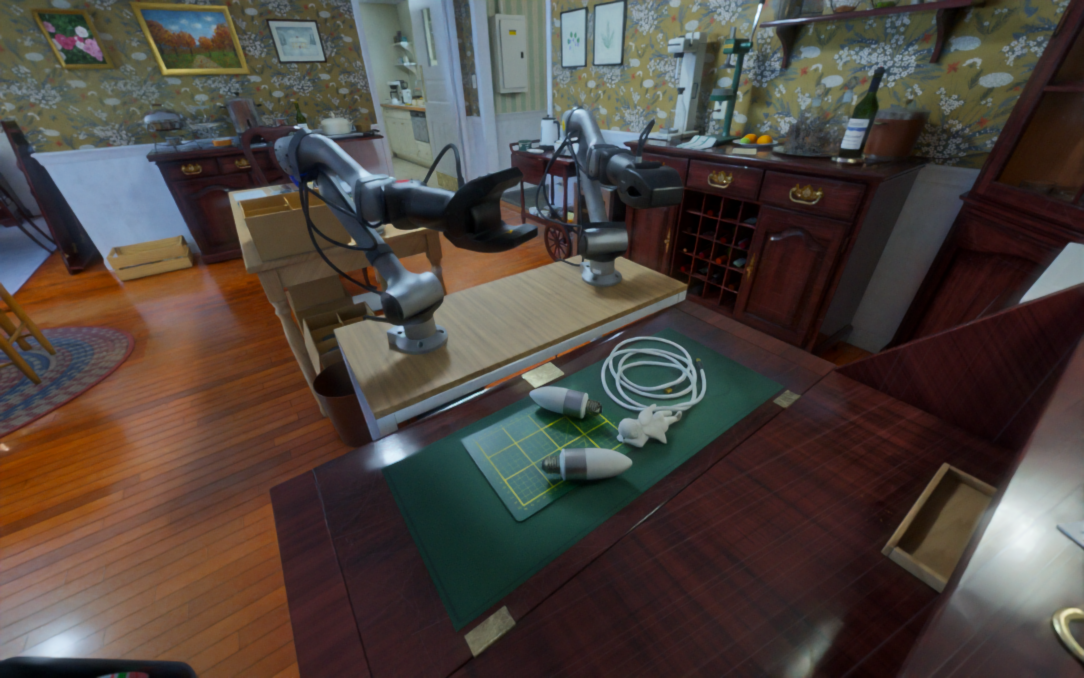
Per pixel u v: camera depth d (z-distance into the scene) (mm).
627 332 914
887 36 1663
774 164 1717
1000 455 598
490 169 4650
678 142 2224
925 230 1766
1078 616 162
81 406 1916
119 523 1392
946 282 1579
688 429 660
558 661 405
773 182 1765
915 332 1719
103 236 3275
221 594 1187
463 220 573
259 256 1433
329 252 1474
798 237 1758
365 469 614
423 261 3311
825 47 1836
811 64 1899
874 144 1634
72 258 3348
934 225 1737
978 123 1542
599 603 448
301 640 427
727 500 550
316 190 1648
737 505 543
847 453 610
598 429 662
